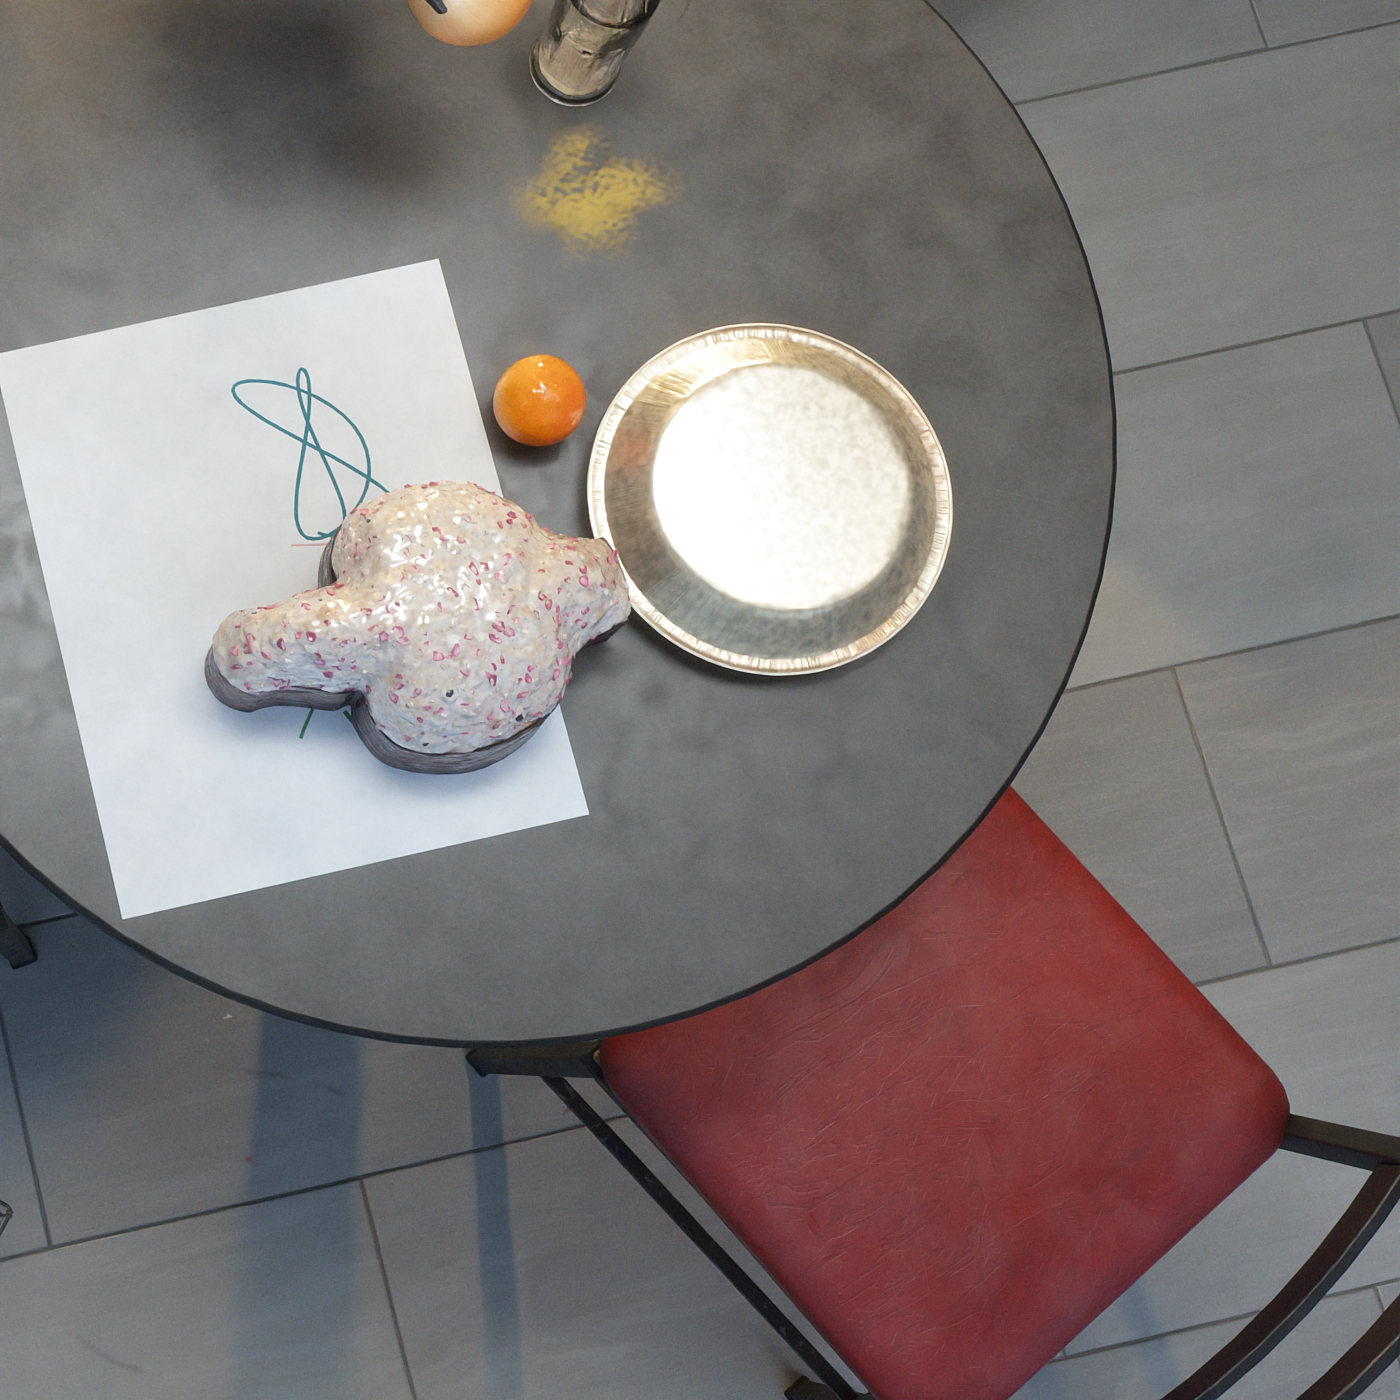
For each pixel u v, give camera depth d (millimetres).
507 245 1593
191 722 1528
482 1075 2203
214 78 1618
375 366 1575
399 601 1404
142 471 1562
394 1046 2218
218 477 1561
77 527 1554
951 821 1513
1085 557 1547
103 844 1513
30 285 1589
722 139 1607
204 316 1583
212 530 1553
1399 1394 2150
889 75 1616
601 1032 1488
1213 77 2408
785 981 1770
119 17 1628
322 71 1619
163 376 1575
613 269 1589
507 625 1409
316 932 1501
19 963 2214
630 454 1526
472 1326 2167
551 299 1585
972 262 1588
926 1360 1717
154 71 1620
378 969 1496
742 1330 2164
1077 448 1562
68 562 1550
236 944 1500
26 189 1603
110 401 1572
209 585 1546
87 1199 2191
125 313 1585
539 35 1623
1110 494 1556
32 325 1584
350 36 1624
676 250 1591
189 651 1537
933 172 1601
